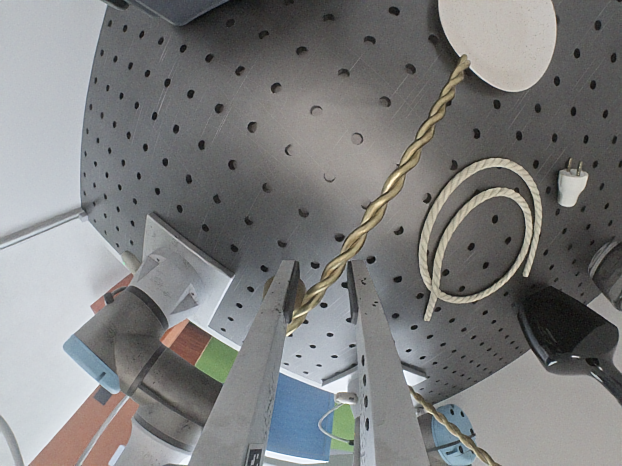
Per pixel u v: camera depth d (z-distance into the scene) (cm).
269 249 25.9
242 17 13.7
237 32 14.7
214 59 16.4
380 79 15.5
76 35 11.5
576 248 16.5
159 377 15.6
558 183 13.7
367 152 19.1
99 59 16.0
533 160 14.3
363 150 19.0
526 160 14.7
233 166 23.1
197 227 26.5
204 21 14.0
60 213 25.5
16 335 36.9
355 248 8.3
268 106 18.5
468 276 22.8
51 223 23.0
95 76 17.4
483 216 19.1
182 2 10.1
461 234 20.6
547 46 7.6
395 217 21.4
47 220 22.6
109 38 14.5
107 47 15.1
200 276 28.6
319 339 32.3
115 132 21.7
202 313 32.9
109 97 19.0
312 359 35.6
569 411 13.8
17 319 36.8
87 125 21.6
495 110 13.6
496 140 15.0
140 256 32.1
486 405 29.0
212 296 30.1
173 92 18.5
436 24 11.1
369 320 6.0
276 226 24.4
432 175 18.7
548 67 9.2
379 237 22.8
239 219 24.8
